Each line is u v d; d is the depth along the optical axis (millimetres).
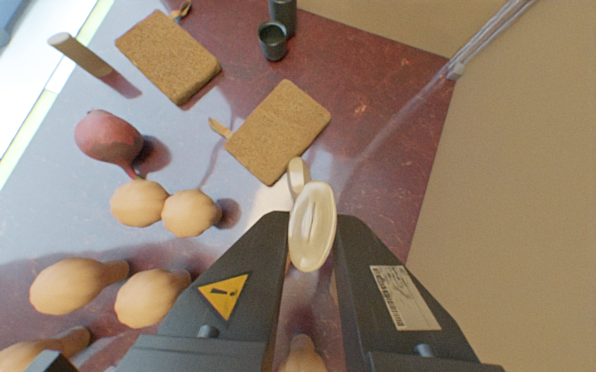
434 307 72
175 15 352
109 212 311
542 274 145
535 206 165
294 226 103
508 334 152
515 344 146
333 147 331
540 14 228
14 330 285
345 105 342
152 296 216
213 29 361
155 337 54
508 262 169
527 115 200
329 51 357
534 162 178
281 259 87
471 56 322
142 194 231
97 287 237
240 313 67
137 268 300
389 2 309
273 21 320
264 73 349
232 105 340
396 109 343
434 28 321
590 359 112
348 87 347
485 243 195
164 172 321
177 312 66
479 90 283
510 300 158
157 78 324
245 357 51
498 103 241
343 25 365
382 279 81
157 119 334
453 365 52
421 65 356
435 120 341
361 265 87
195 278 299
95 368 280
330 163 327
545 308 137
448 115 337
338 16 357
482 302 178
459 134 291
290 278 300
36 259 300
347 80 349
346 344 76
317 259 98
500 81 251
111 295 294
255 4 369
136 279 224
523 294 152
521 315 148
